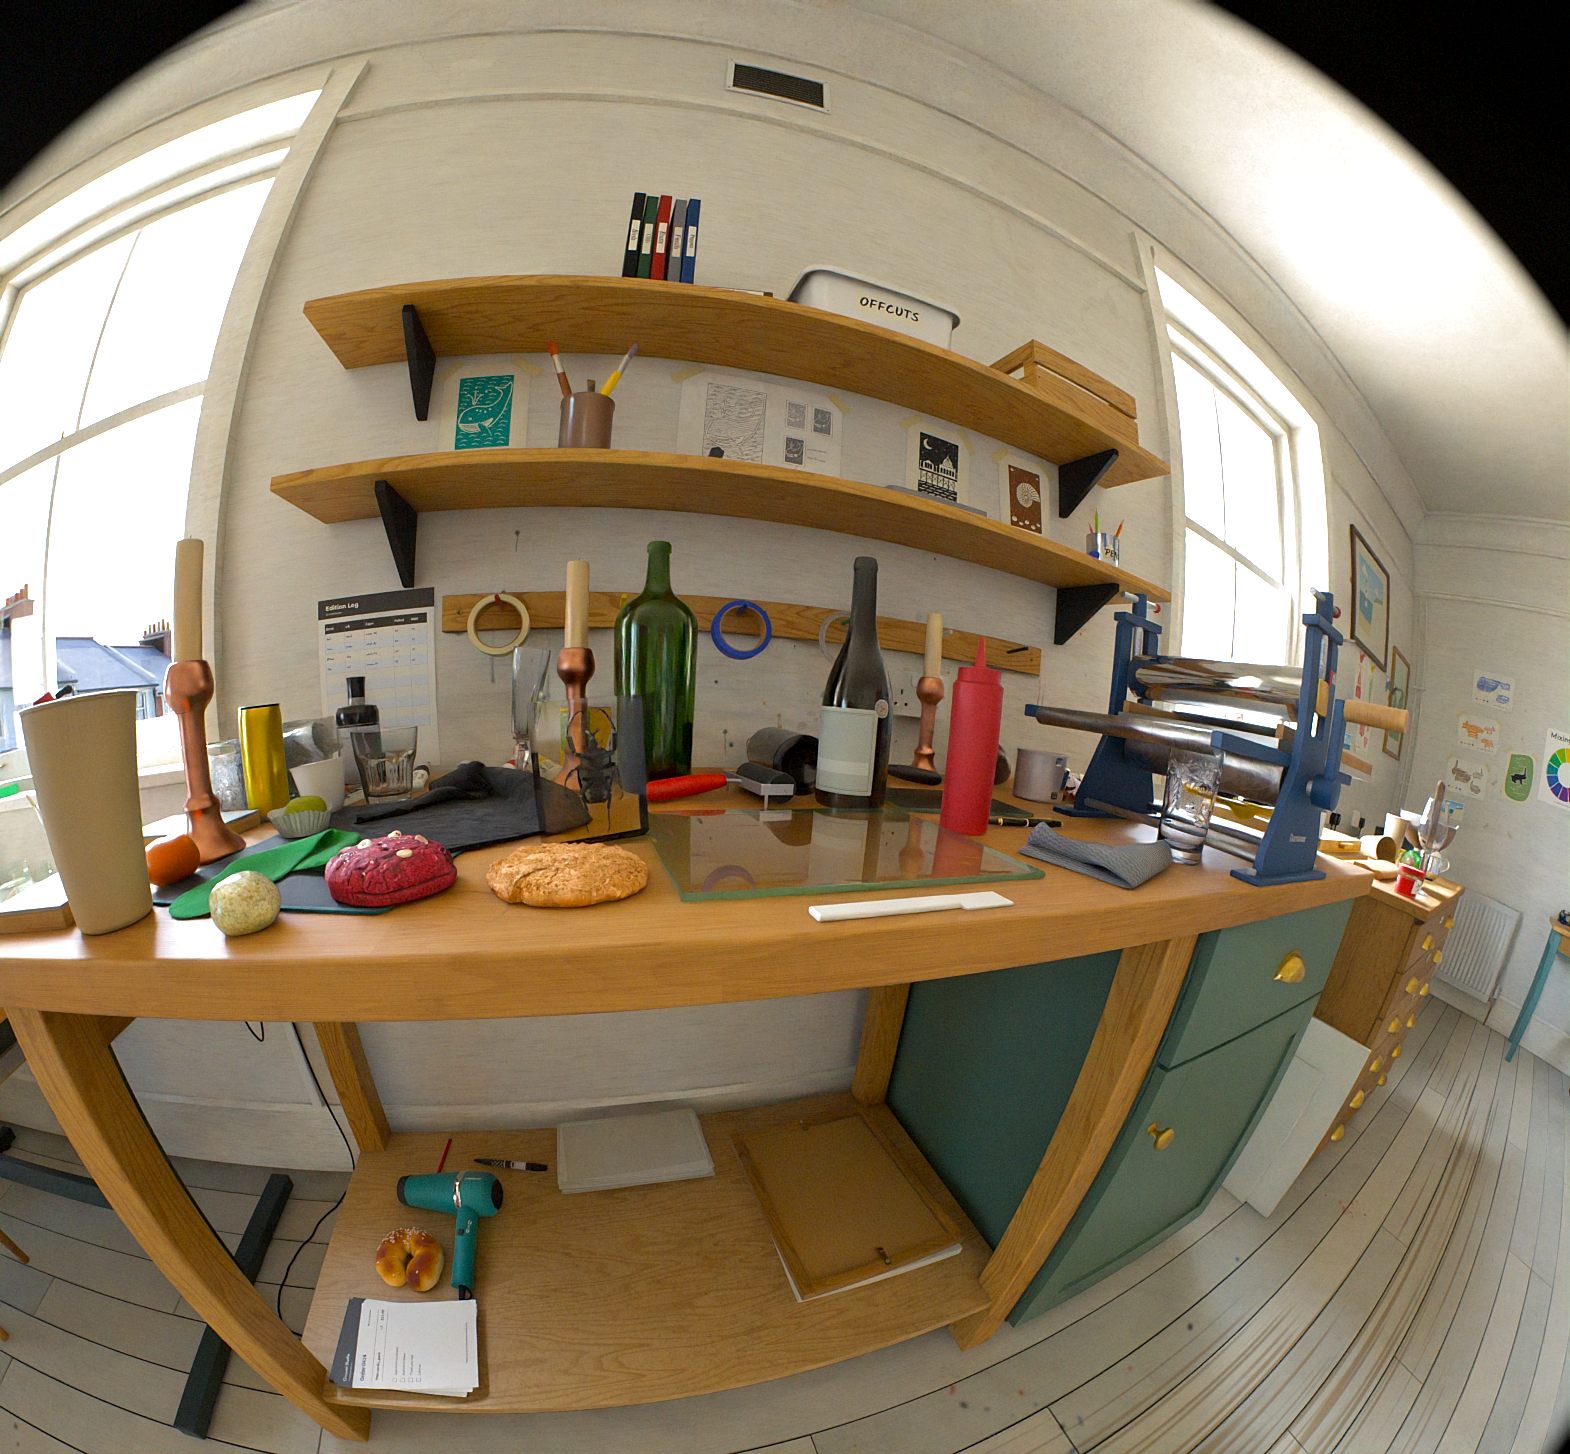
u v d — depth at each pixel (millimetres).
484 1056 1046
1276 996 575
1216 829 637
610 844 454
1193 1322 672
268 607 678
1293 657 1464
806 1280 723
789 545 866
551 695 862
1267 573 1317
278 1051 926
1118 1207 649
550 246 557
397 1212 794
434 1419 568
